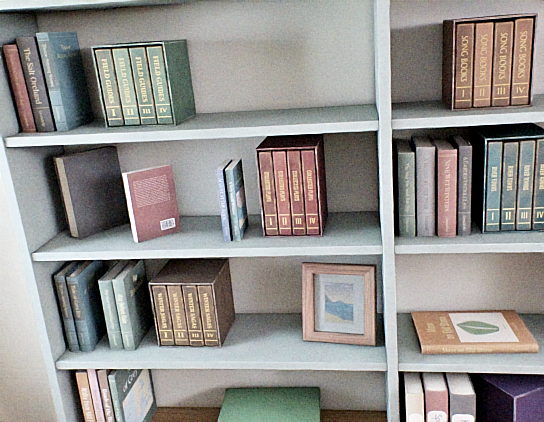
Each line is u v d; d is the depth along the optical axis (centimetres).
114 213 155.2
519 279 155.4
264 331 157.8
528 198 129.7
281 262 162.2
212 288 145.9
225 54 145.8
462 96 124.4
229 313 159.7
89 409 157.2
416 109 131.7
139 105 133.5
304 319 150.2
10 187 136.1
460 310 160.3
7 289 178.8
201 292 147.0
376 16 118.5
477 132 133.3
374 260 158.6
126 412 159.9
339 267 146.6
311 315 149.6
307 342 150.9
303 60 144.0
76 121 140.9
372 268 144.5
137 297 155.8
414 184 130.2
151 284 148.1
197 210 160.2
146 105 133.2
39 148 147.3
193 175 157.1
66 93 136.9
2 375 189.2
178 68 136.5
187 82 142.4
